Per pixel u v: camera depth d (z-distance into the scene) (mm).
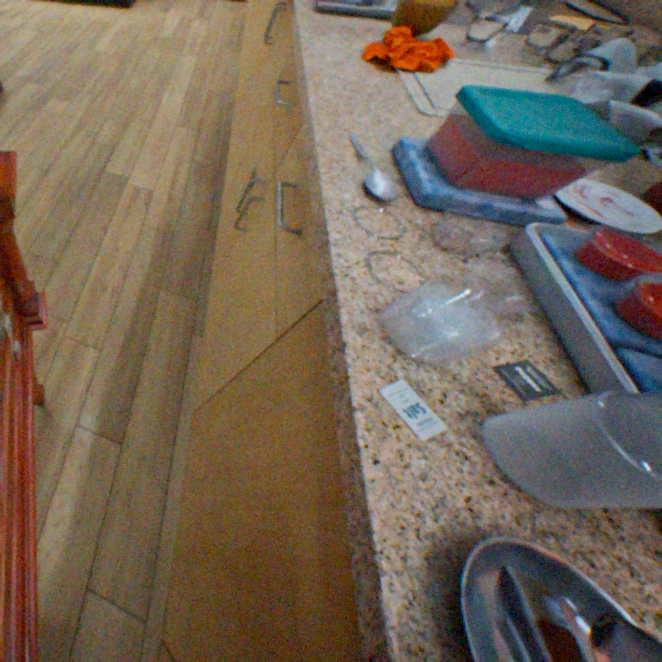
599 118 393
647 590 226
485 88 442
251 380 619
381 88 682
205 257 1504
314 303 471
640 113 530
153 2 3885
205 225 1629
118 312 1333
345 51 802
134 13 3645
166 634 694
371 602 232
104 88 2543
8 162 359
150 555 879
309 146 585
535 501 257
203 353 1071
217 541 572
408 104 640
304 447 401
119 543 894
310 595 326
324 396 390
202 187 1808
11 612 345
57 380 1167
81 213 1691
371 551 243
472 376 317
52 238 1586
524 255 392
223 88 2525
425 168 473
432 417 294
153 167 1922
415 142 514
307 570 339
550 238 384
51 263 1491
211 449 735
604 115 585
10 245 437
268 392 537
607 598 211
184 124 2210
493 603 219
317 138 571
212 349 970
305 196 607
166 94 2474
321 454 367
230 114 2285
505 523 249
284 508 407
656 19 868
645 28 877
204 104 2375
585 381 310
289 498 403
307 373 439
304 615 326
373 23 921
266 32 1418
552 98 425
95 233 1603
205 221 1646
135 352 1228
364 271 395
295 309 523
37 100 2437
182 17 3546
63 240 1577
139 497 957
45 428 1072
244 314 767
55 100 2433
